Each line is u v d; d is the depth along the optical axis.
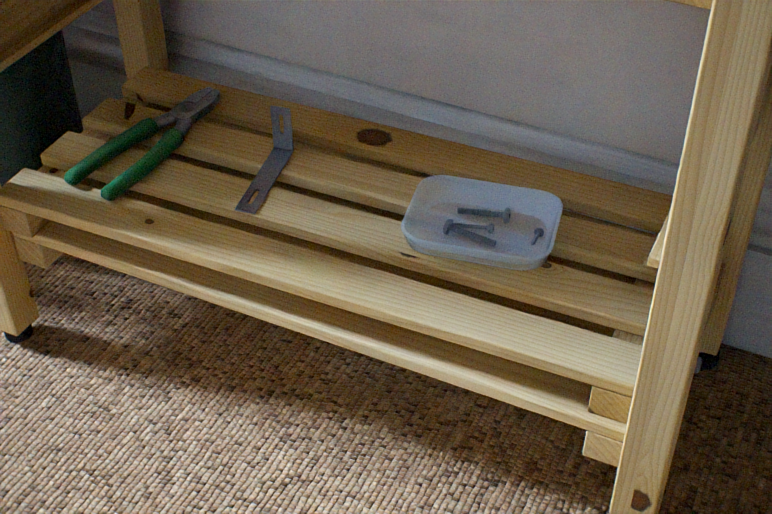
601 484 0.918
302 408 0.977
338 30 1.046
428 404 0.983
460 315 0.817
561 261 0.924
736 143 0.578
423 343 0.851
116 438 0.949
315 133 0.997
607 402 0.783
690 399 0.991
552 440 0.953
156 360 1.020
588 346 0.792
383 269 0.916
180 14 1.119
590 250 0.873
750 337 1.026
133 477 0.918
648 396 0.716
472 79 1.013
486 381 0.821
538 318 0.814
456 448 0.945
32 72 1.033
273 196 0.926
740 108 0.565
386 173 0.951
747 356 1.032
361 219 0.903
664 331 0.677
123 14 1.060
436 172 0.964
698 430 0.964
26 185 0.937
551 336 0.800
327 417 0.970
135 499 0.901
